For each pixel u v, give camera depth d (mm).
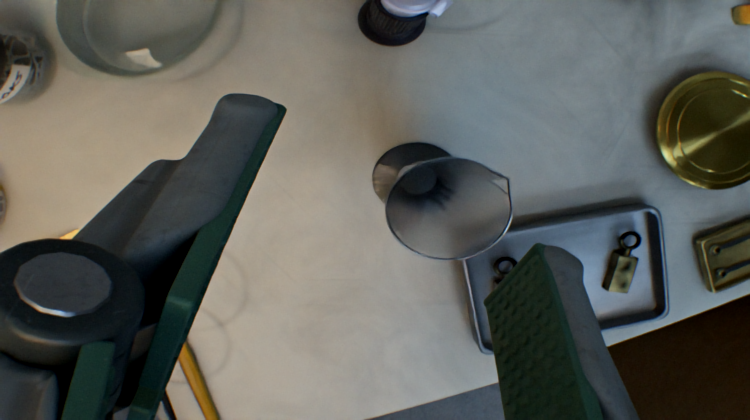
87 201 398
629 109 408
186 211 93
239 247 410
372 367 432
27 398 63
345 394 435
